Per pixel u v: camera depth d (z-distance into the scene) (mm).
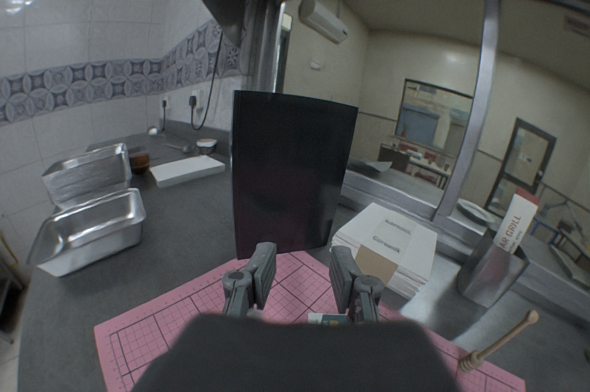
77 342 87
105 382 73
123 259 206
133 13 613
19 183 437
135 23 671
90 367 76
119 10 527
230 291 80
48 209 668
